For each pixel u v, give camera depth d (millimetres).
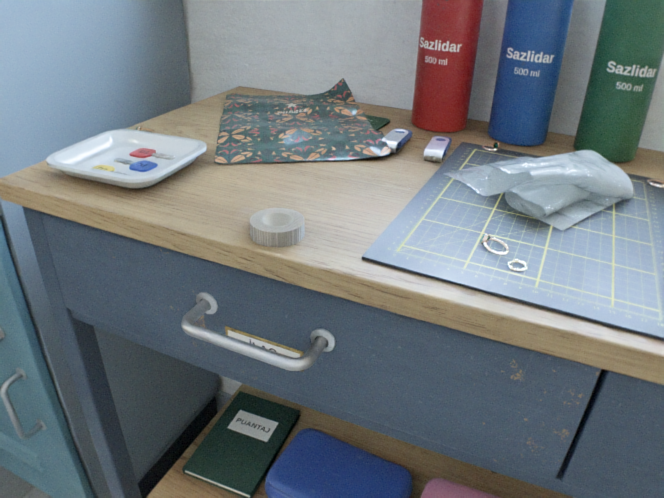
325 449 836
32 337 694
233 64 839
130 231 436
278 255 381
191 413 1124
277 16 772
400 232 411
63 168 475
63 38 630
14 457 929
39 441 834
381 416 425
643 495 354
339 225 425
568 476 374
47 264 533
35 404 771
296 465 807
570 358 319
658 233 424
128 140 567
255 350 393
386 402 416
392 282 355
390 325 379
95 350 611
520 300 336
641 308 329
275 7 767
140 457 981
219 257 405
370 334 391
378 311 378
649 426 328
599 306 331
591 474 365
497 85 611
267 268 390
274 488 776
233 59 835
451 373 376
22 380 753
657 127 630
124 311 508
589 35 617
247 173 515
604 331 313
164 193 469
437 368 379
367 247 395
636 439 336
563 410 350
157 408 1001
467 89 632
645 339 306
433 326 364
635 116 553
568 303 333
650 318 320
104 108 720
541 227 426
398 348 386
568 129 676
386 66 740
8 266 636
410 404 406
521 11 552
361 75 761
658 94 613
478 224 427
